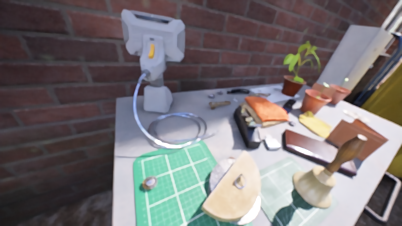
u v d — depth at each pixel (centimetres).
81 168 66.0
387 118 116.0
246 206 22.4
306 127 52.5
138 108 45.0
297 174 32.3
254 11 66.8
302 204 27.6
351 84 145.7
